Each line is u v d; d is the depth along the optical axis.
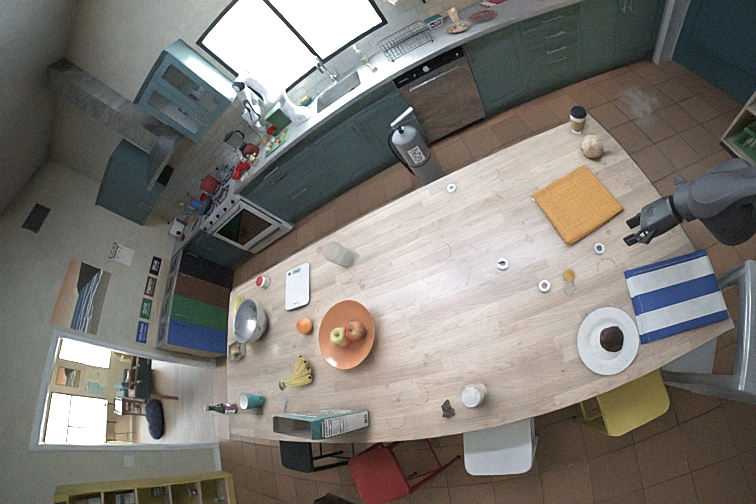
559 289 0.681
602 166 0.700
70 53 0.943
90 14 0.816
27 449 0.795
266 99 1.753
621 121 1.428
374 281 1.045
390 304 0.971
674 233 0.505
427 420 0.745
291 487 1.825
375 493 0.936
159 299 2.655
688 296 0.434
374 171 2.581
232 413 1.195
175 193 2.775
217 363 3.049
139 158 2.030
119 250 2.312
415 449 1.503
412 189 2.310
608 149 0.699
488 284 0.808
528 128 1.890
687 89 1.092
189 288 2.755
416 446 1.509
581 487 0.895
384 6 1.528
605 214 0.648
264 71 4.725
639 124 1.330
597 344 0.564
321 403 0.967
